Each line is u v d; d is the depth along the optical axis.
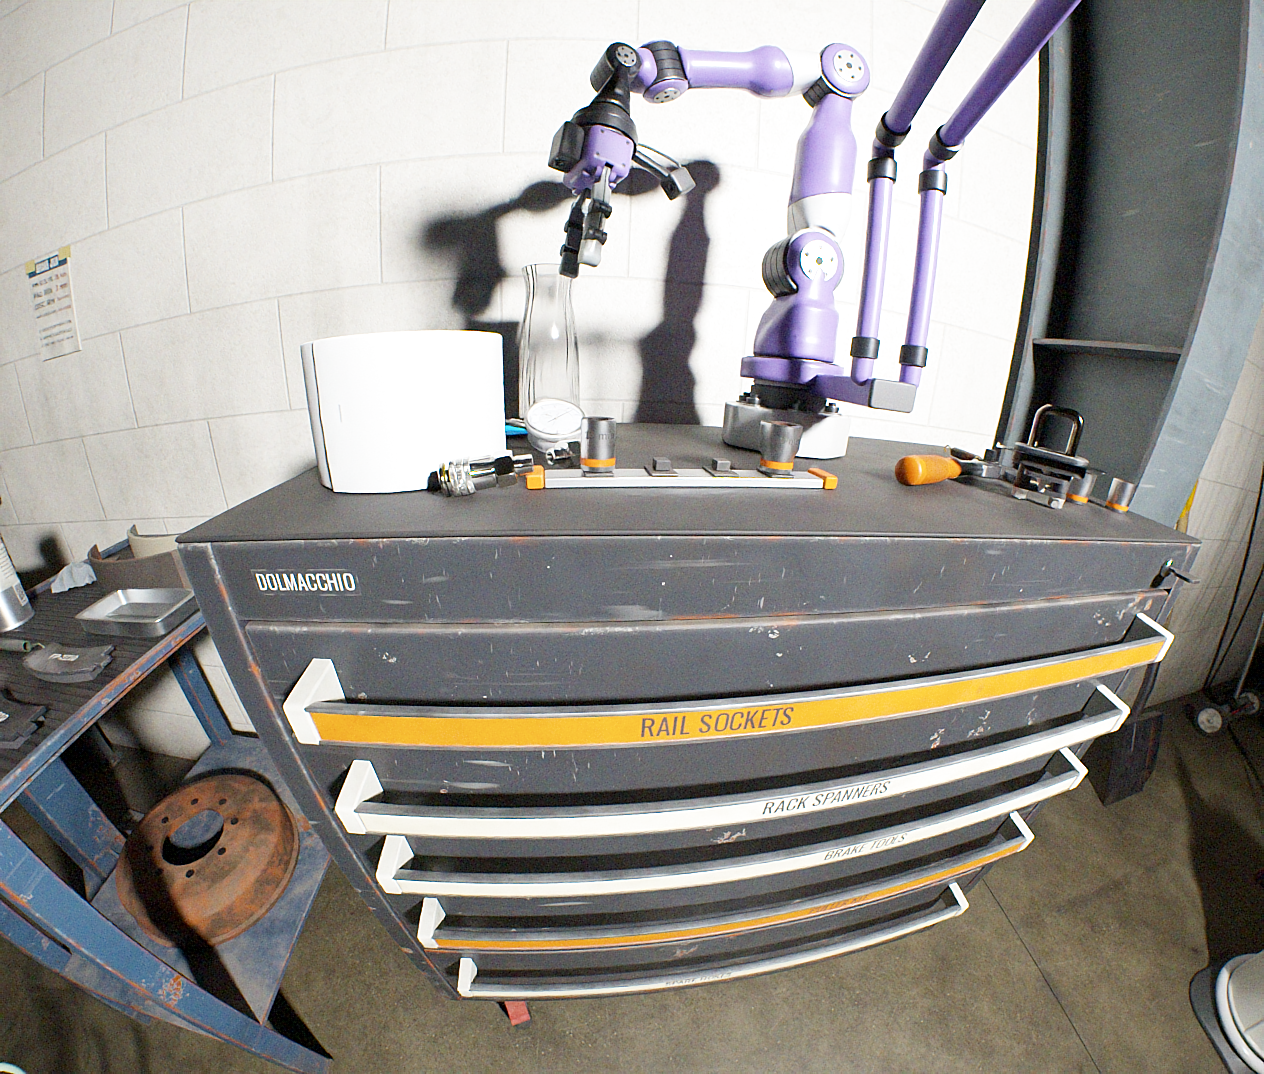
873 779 0.295
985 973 0.646
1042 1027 0.513
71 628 0.390
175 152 0.463
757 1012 0.652
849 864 0.436
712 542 0.242
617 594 0.250
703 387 0.736
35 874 0.189
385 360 0.248
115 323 0.569
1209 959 0.485
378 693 0.264
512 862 0.359
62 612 0.418
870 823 0.398
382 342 0.243
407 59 0.466
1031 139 0.534
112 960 0.230
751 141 0.562
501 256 0.624
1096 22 0.359
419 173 0.553
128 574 0.452
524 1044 0.593
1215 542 0.989
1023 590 0.287
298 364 0.660
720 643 0.272
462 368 0.279
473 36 0.461
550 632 0.257
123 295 0.551
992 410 0.773
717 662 0.278
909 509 0.300
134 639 0.392
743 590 0.257
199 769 0.763
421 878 0.298
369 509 0.254
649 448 0.457
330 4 0.399
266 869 0.555
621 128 0.311
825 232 0.391
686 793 0.334
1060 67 0.433
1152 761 0.970
